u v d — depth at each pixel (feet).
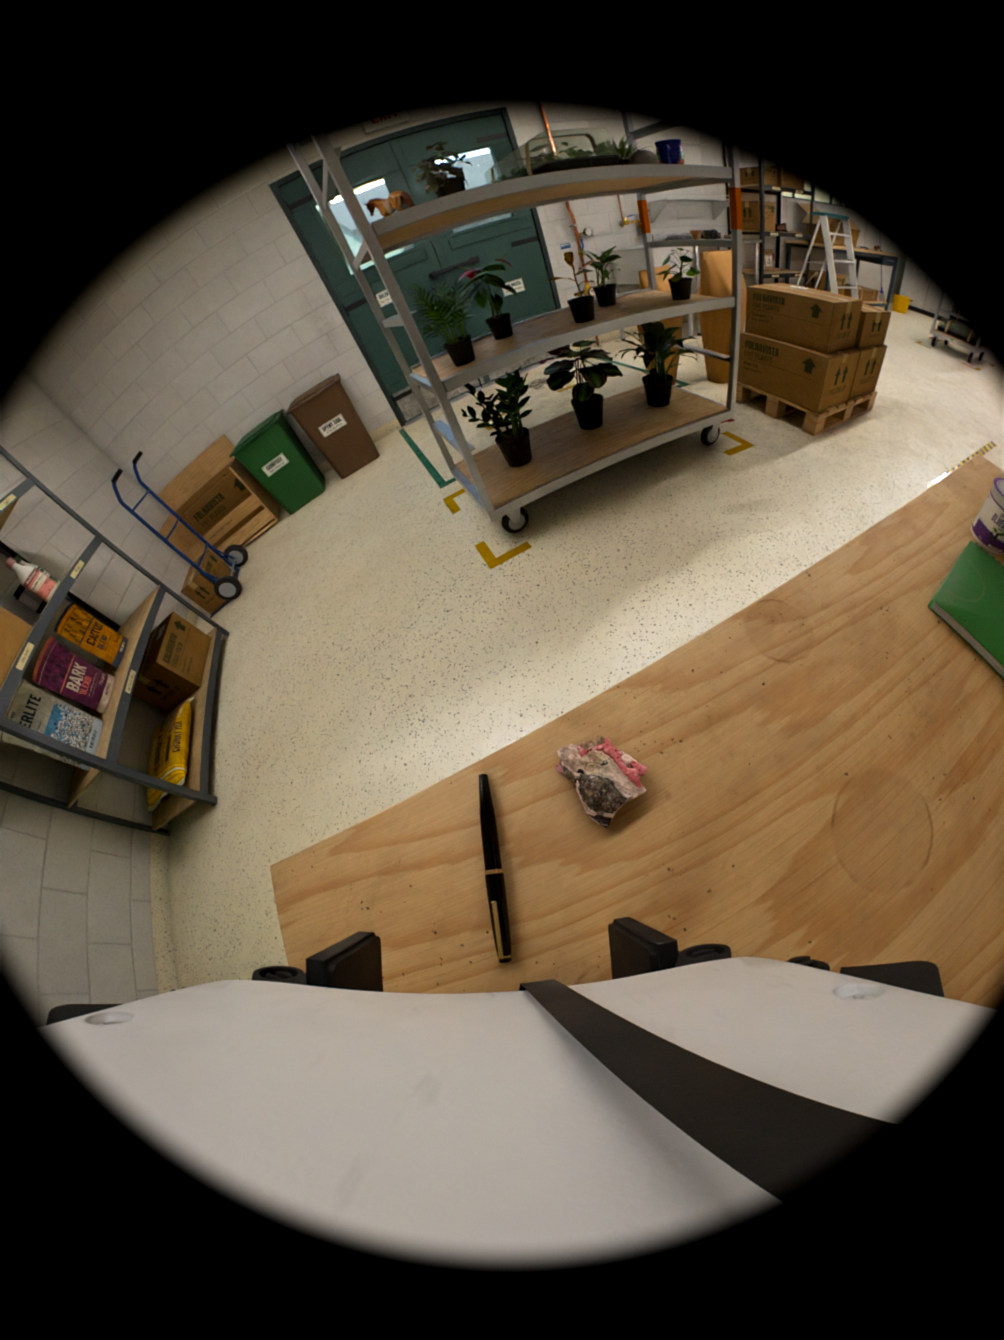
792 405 4.390
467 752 3.665
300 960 0.801
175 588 7.067
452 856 0.844
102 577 4.886
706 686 0.854
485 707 3.846
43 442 3.498
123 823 3.726
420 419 8.844
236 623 6.553
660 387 4.362
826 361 3.333
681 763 0.791
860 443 4.090
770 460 4.403
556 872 0.762
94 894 2.820
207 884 3.816
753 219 5.033
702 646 0.905
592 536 4.574
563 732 0.913
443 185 1.655
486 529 5.271
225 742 4.948
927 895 0.456
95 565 4.751
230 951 3.265
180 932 3.566
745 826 0.682
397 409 8.533
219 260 3.724
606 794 0.743
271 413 7.110
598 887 0.721
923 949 0.408
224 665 5.976
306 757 4.270
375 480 7.503
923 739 0.598
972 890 0.406
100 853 3.202
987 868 0.406
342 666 4.813
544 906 0.733
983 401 3.690
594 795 0.744
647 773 0.805
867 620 0.775
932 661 0.658
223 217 3.014
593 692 3.569
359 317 6.215
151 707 5.284
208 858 4.012
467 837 0.857
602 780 0.759
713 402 4.448
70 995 1.790
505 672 3.976
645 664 3.538
